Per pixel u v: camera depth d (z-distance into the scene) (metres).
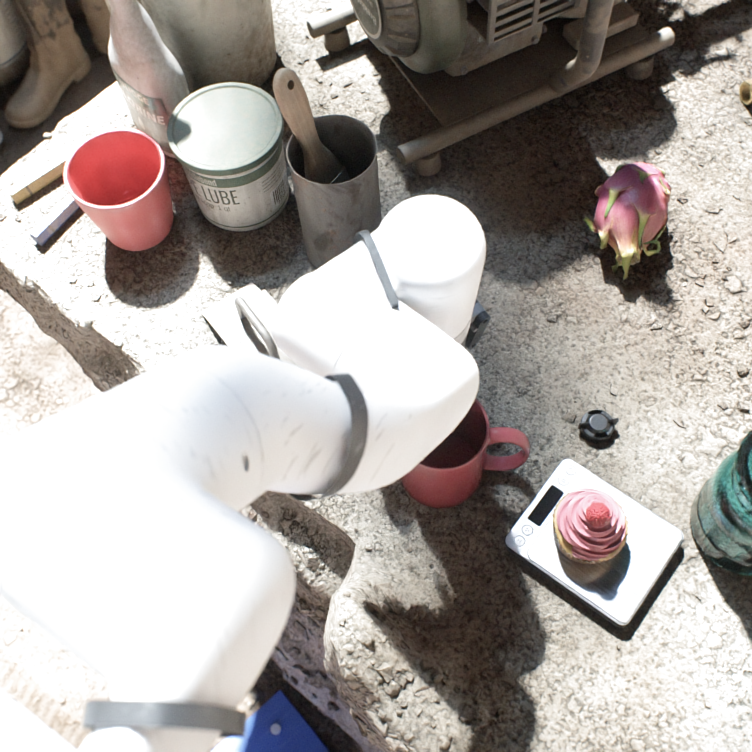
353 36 1.131
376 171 0.861
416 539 0.829
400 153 0.988
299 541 0.903
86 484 0.352
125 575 0.334
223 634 0.334
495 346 0.917
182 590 0.330
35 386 2.023
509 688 0.754
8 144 2.363
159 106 0.973
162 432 0.392
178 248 0.996
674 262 0.951
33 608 0.352
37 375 2.036
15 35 2.379
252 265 0.981
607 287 0.942
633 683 0.761
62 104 2.416
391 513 0.842
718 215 0.974
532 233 0.978
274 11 1.160
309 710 1.672
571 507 0.759
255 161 0.901
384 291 0.580
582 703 0.756
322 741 1.646
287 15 1.155
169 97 0.965
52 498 0.348
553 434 0.869
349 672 0.708
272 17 1.061
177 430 0.398
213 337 0.942
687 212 0.978
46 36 2.289
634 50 1.031
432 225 0.586
